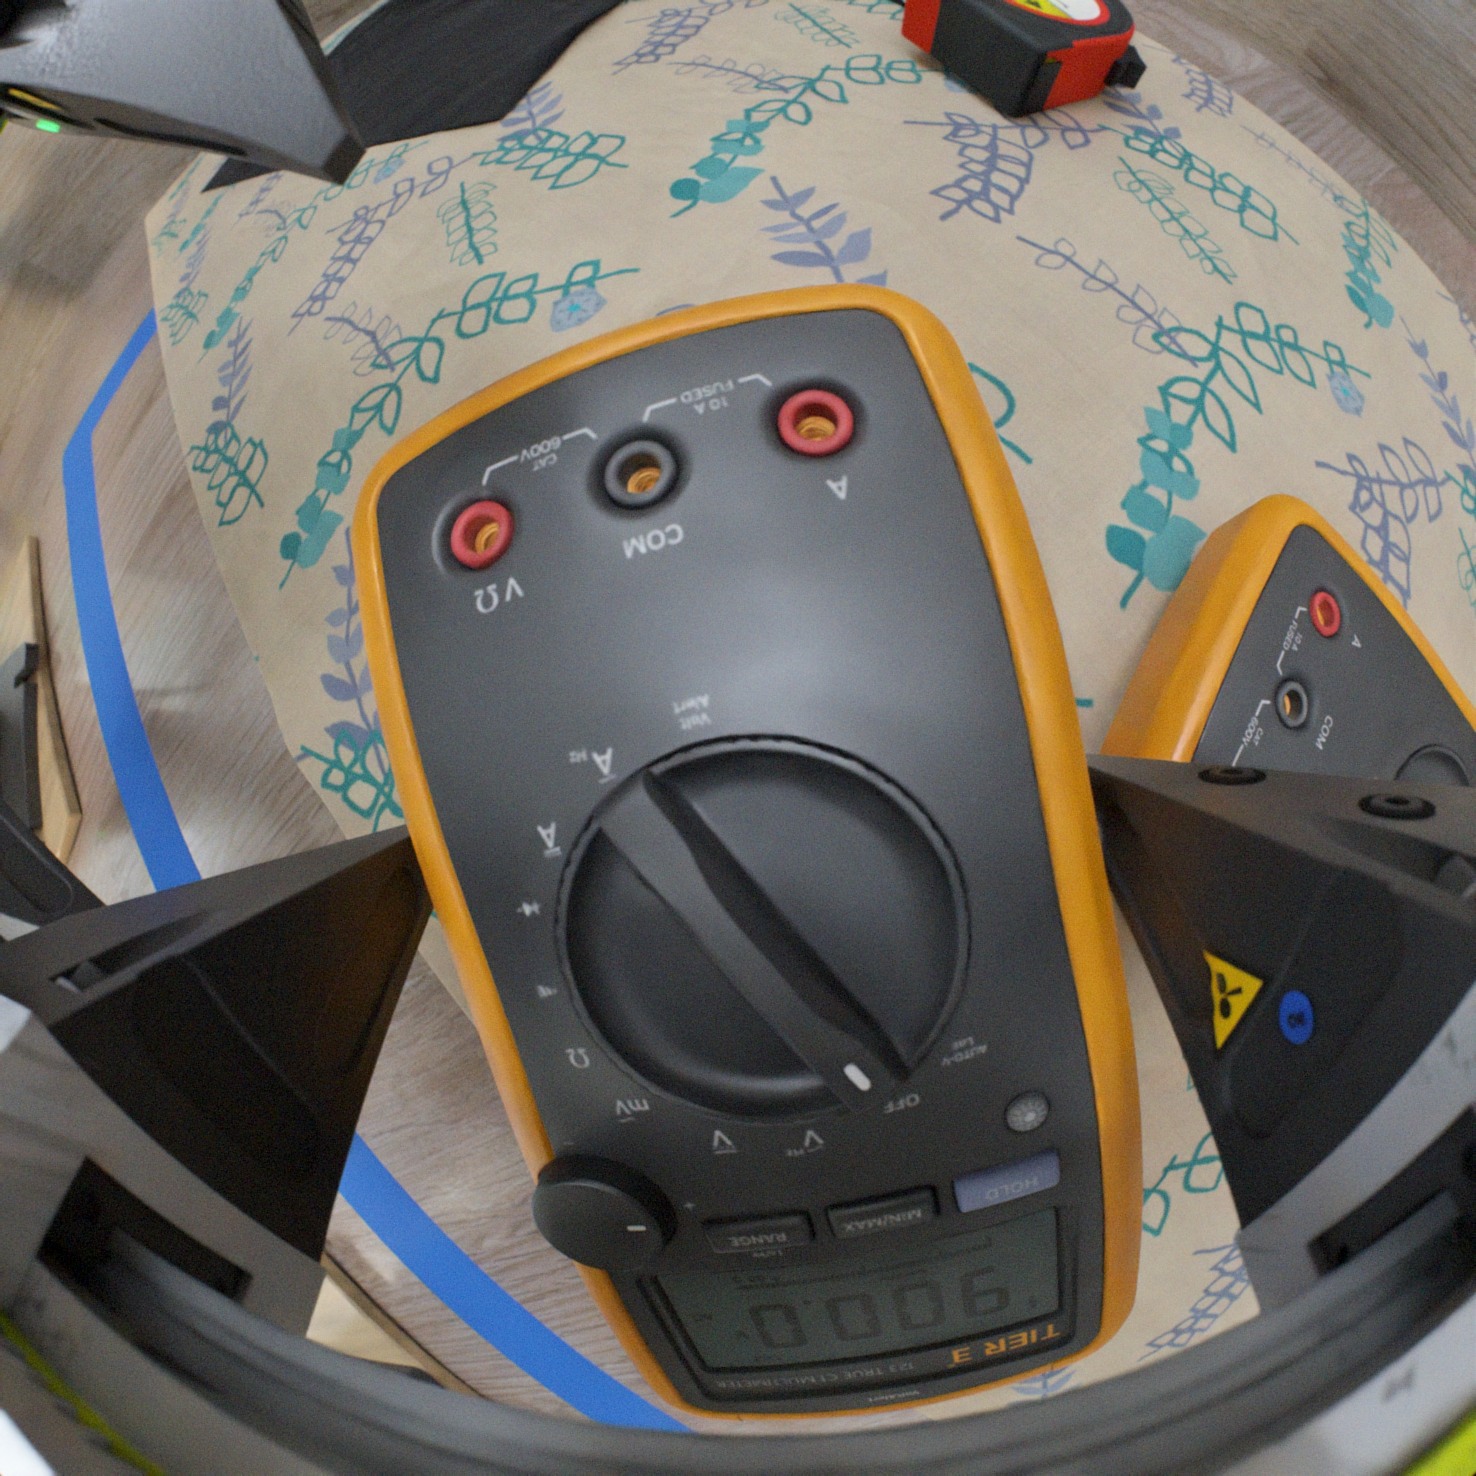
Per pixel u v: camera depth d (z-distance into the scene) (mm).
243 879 57
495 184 155
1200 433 118
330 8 186
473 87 161
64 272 212
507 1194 147
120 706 184
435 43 172
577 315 146
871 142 133
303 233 175
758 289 129
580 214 148
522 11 163
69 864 198
